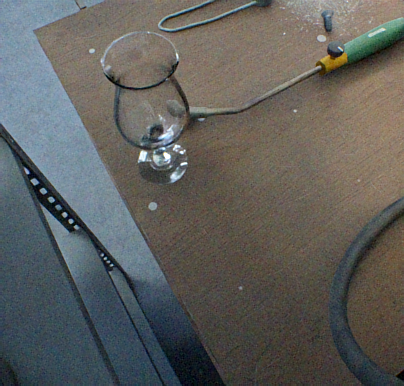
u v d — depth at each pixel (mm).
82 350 389
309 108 519
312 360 383
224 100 526
